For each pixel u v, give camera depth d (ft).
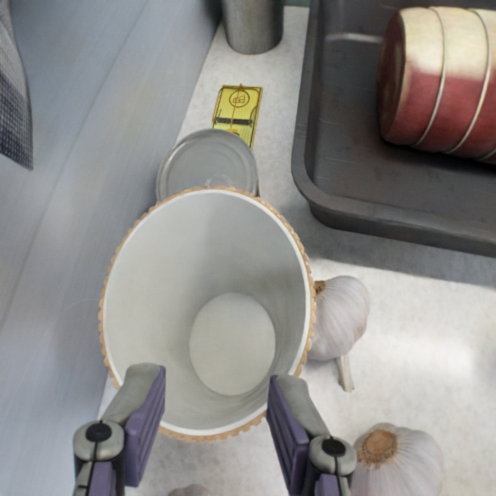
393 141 0.868
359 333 0.624
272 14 1.018
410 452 0.516
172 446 0.706
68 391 0.627
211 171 0.817
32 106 0.446
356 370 0.733
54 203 0.533
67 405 0.626
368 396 0.709
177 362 0.673
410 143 0.855
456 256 0.806
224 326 0.788
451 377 0.701
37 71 0.442
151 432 0.267
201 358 0.765
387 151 0.934
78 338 0.651
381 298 0.788
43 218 0.510
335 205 0.663
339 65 1.082
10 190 0.431
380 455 0.538
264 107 1.042
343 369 0.691
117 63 0.647
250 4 0.964
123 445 0.212
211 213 0.554
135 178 0.814
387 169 0.912
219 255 0.669
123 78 0.681
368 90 1.029
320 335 0.617
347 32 1.125
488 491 0.604
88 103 0.580
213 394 0.697
